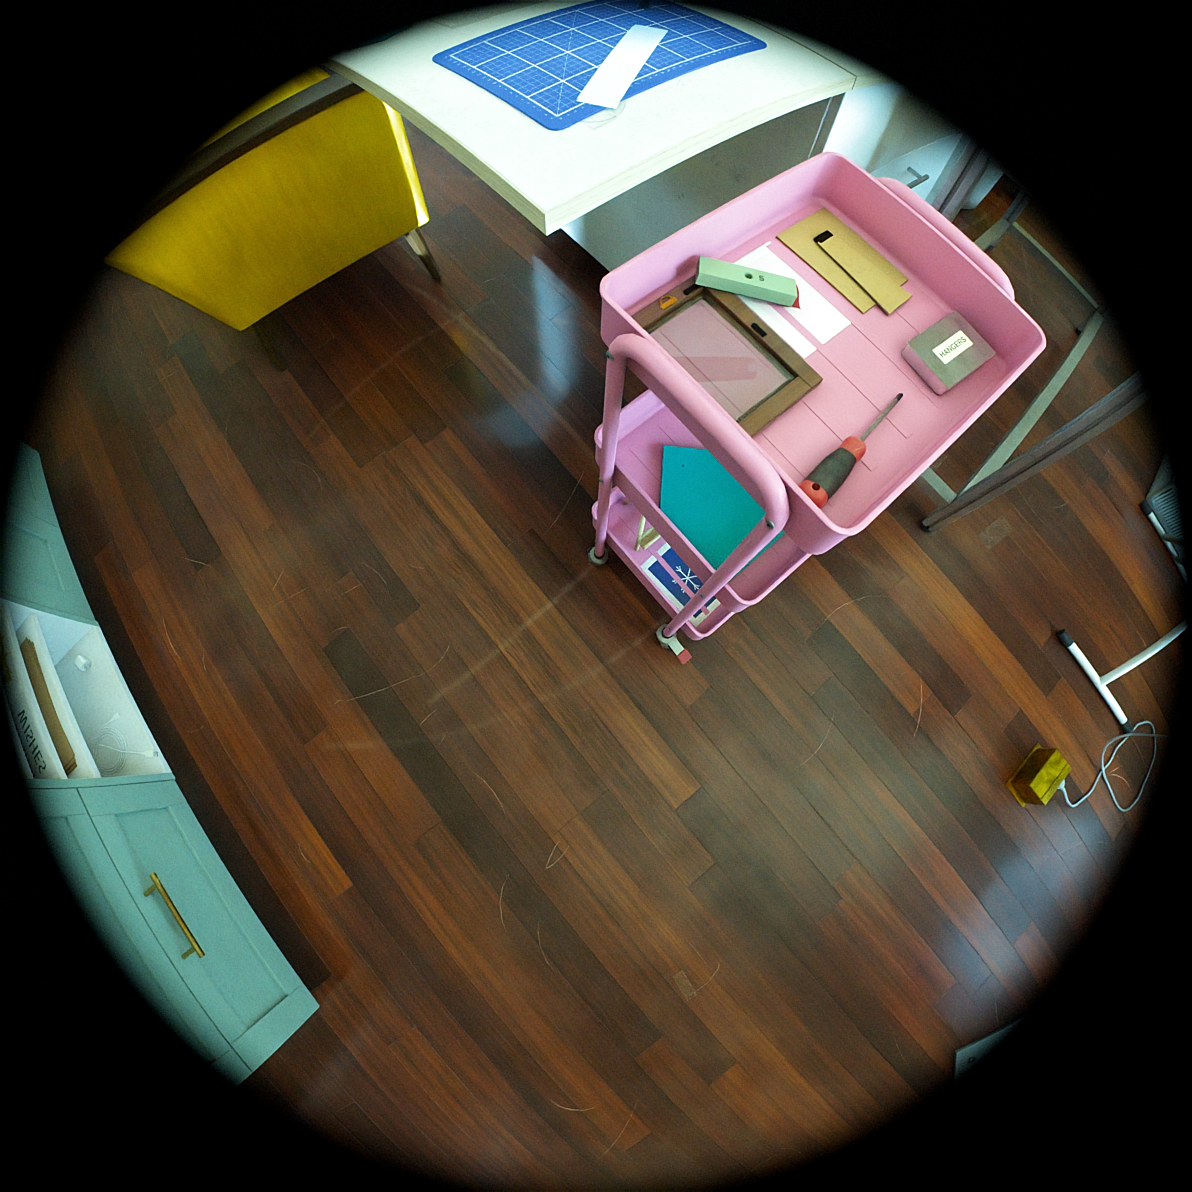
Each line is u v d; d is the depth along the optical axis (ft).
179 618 4.016
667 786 3.799
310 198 3.279
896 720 3.922
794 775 3.826
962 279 1.830
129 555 4.130
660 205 3.383
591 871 3.662
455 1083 3.302
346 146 3.123
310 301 4.717
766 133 2.399
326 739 3.833
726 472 2.776
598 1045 3.388
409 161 3.539
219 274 3.301
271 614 4.037
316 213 3.404
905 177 3.071
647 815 3.752
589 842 3.706
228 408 4.450
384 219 3.808
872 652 4.039
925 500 4.338
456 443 4.383
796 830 3.738
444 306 4.700
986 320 1.859
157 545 4.153
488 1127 3.227
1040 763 3.674
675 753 3.852
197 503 4.241
